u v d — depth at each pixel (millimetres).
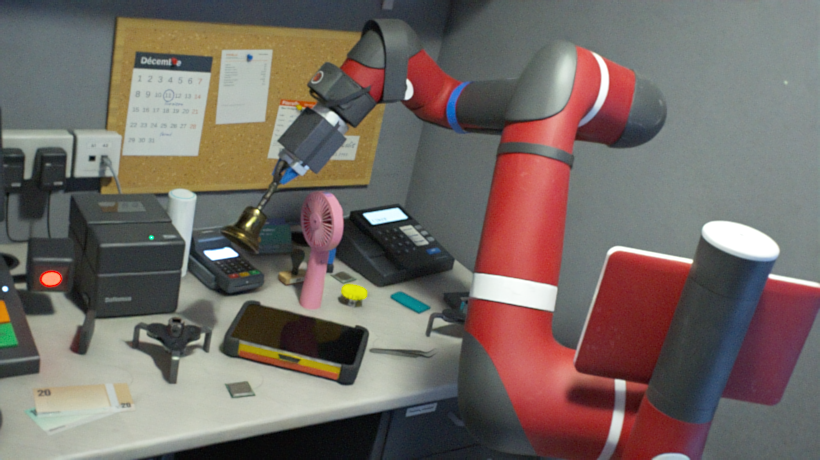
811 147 1486
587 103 1254
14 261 1766
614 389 1211
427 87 1623
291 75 2006
